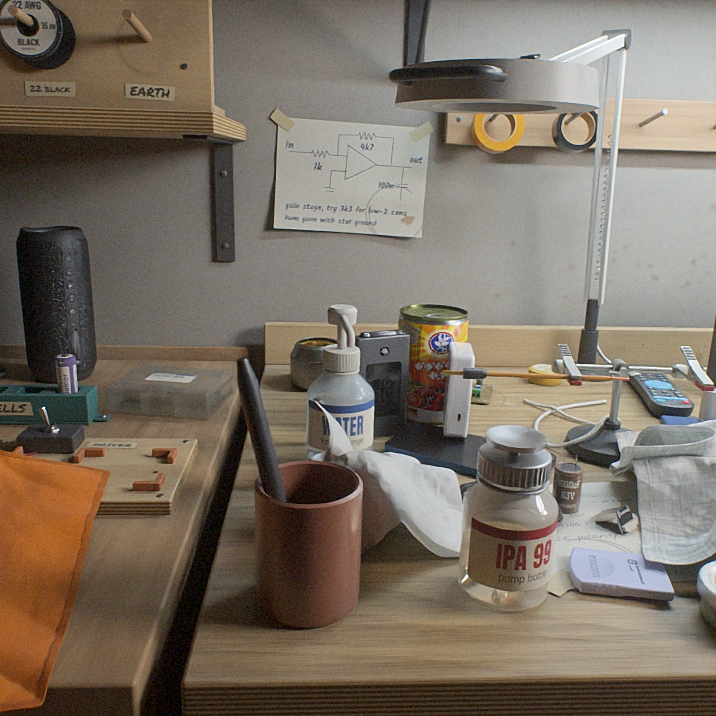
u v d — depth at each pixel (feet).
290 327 3.038
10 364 2.979
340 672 1.244
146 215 2.971
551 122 2.897
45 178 2.911
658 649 1.326
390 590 1.485
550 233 3.082
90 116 1.994
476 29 2.845
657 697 1.270
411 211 3.009
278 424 2.392
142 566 1.547
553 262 3.117
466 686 1.242
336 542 1.320
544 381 2.880
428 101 1.690
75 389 2.344
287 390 2.745
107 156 2.901
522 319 3.179
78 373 2.764
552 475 2.057
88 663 1.248
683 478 1.804
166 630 1.445
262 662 1.263
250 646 1.303
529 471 1.360
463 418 2.191
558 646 1.326
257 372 3.180
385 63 2.862
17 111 1.981
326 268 3.071
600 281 2.916
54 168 2.902
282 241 3.030
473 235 3.066
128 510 1.761
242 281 3.067
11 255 2.986
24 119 1.987
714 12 2.876
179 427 2.342
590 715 1.273
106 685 1.205
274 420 2.428
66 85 2.375
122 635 1.323
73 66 2.363
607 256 2.899
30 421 2.322
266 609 1.375
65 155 2.891
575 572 1.525
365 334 2.211
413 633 1.352
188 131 2.019
